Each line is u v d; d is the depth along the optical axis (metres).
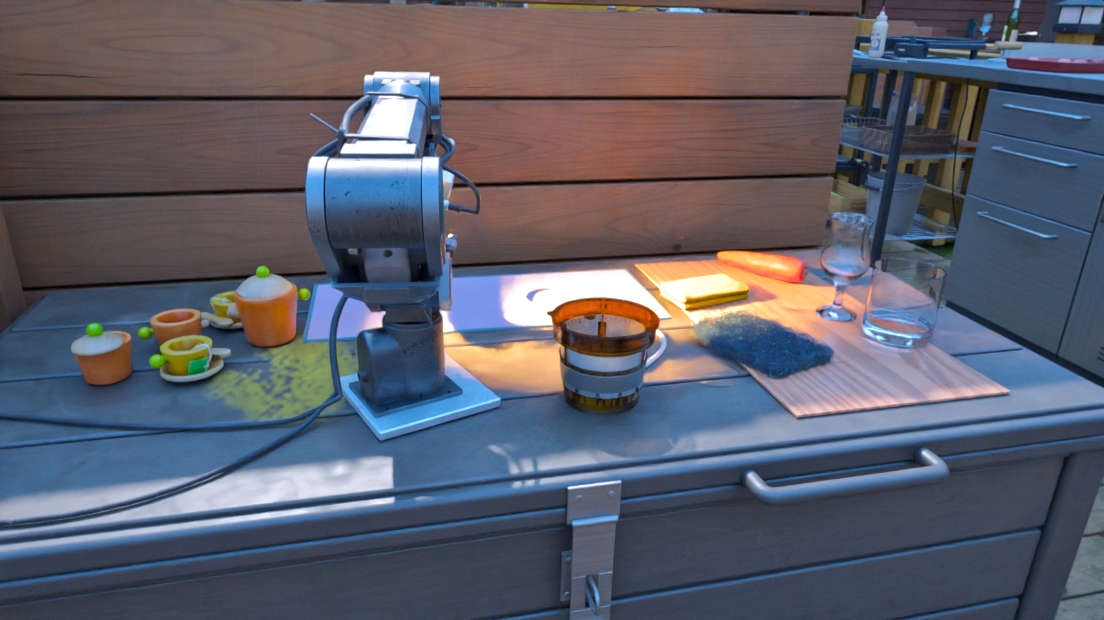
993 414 0.829
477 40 1.201
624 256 1.483
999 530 0.905
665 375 0.896
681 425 0.789
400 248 0.557
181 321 0.940
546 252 1.361
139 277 1.205
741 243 1.453
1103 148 1.957
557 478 0.705
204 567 0.636
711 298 1.098
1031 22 8.189
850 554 0.857
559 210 1.338
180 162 1.159
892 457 0.787
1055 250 2.115
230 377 0.861
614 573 0.780
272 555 0.648
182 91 1.125
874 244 3.023
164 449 0.722
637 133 1.321
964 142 3.089
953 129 3.358
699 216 1.410
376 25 1.157
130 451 0.717
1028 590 0.956
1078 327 2.061
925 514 0.863
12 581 0.602
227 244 1.220
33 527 0.611
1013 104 2.219
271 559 0.649
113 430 0.751
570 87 1.264
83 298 1.074
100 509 0.628
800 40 1.334
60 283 1.179
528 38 1.219
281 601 0.693
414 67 1.193
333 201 0.470
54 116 1.096
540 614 0.778
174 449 0.722
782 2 1.302
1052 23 4.419
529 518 0.701
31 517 0.614
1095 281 2.003
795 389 0.863
